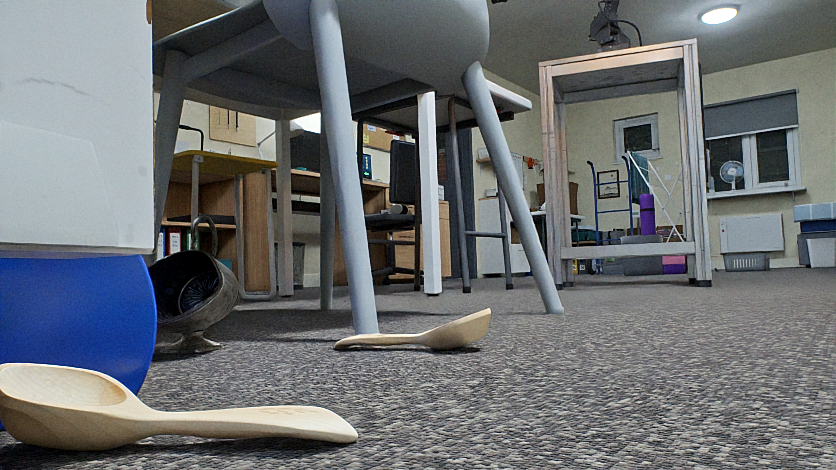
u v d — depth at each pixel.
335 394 0.348
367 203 4.524
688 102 1.835
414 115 2.318
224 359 0.521
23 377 0.257
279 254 2.214
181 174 3.512
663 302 1.112
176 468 0.220
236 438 0.240
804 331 0.577
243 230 3.711
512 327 0.723
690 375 0.369
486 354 0.494
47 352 0.298
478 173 6.870
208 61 0.903
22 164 0.160
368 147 5.318
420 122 1.846
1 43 0.164
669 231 7.319
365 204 4.535
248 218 3.685
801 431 0.239
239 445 0.247
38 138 0.169
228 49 0.869
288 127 2.250
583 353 0.480
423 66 0.904
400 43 0.836
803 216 5.859
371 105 1.130
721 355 0.445
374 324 0.617
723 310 0.872
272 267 1.941
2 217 0.149
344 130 0.680
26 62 0.171
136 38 0.210
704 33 6.282
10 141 0.160
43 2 0.177
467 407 0.302
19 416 0.224
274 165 1.929
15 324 0.290
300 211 4.398
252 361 0.502
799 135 7.016
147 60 0.214
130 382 0.319
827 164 6.848
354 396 0.340
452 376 0.395
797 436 0.232
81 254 0.200
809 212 5.837
